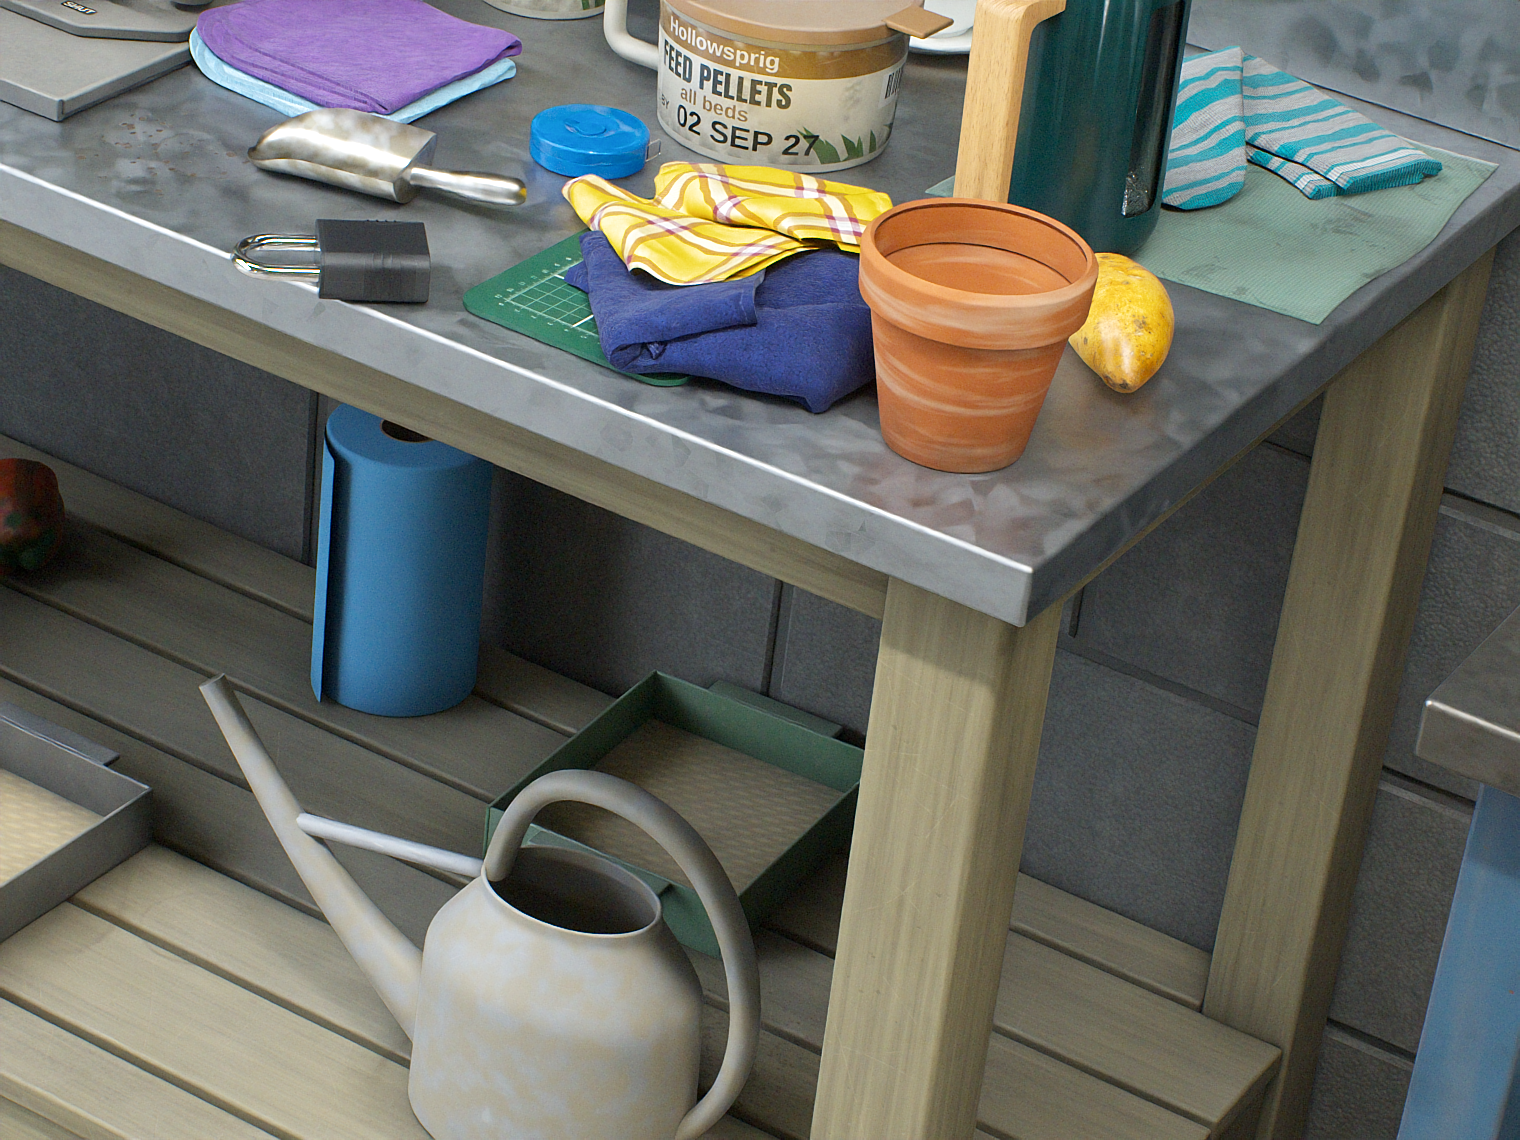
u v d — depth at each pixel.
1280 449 2.451
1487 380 2.354
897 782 1.893
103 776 2.569
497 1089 2.283
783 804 2.683
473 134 2.122
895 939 1.932
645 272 1.947
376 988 2.364
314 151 2.065
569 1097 2.267
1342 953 2.569
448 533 2.674
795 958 2.541
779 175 2.072
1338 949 2.531
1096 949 2.586
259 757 2.348
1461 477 2.388
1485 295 2.306
